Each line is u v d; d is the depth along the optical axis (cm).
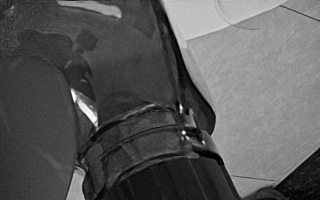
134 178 13.9
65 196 11.6
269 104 194.4
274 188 238.8
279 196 236.0
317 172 241.1
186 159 14.1
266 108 195.5
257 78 182.1
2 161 11.4
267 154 217.3
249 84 183.0
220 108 187.2
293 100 197.2
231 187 14.6
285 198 232.6
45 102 11.8
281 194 236.6
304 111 204.4
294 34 172.5
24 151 11.4
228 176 14.8
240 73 177.7
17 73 12.2
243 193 233.3
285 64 181.6
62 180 11.5
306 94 197.2
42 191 11.4
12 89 11.9
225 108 188.1
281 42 173.3
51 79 12.2
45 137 11.5
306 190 249.9
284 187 241.1
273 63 179.3
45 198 11.4
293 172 234.2
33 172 11.4
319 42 179.1
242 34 165.3
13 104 11.7
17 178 11.4
